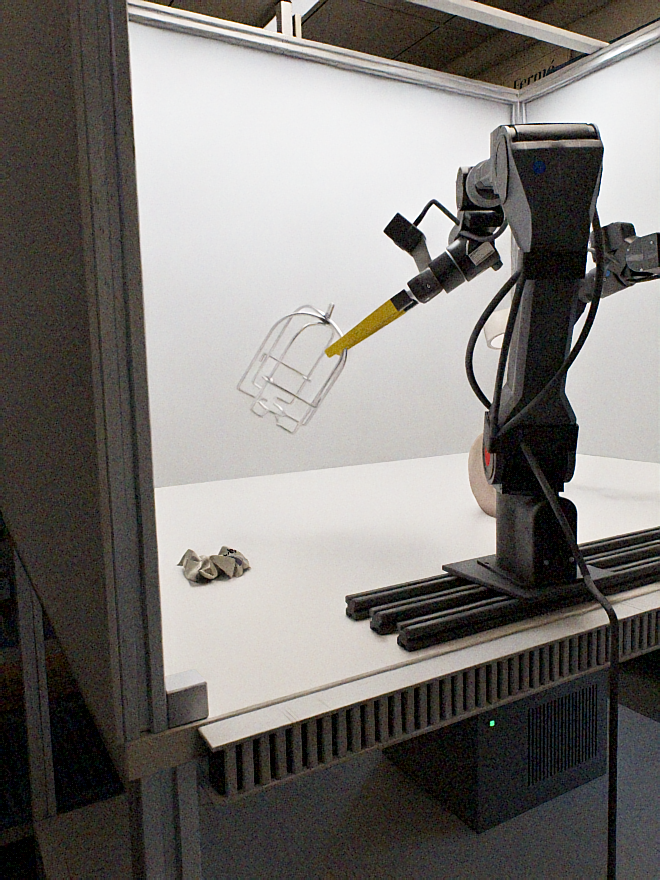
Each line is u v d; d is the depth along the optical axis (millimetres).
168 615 692
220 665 572
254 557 896
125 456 448
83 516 492
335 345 935
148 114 1388
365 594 680
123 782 520
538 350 638
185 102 1424
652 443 1599
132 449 450
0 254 886
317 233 1599
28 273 656
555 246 593
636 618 670
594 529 991
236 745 467
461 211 937
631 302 1619
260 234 1528
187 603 726
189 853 496
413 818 1310
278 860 1209
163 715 468
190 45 1420
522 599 645
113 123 429
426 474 1525
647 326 1587
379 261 1690
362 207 1654
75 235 438
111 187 432
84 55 412
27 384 733
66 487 550
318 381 1629
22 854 1577
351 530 1027
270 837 1269
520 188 592
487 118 1825
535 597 643
